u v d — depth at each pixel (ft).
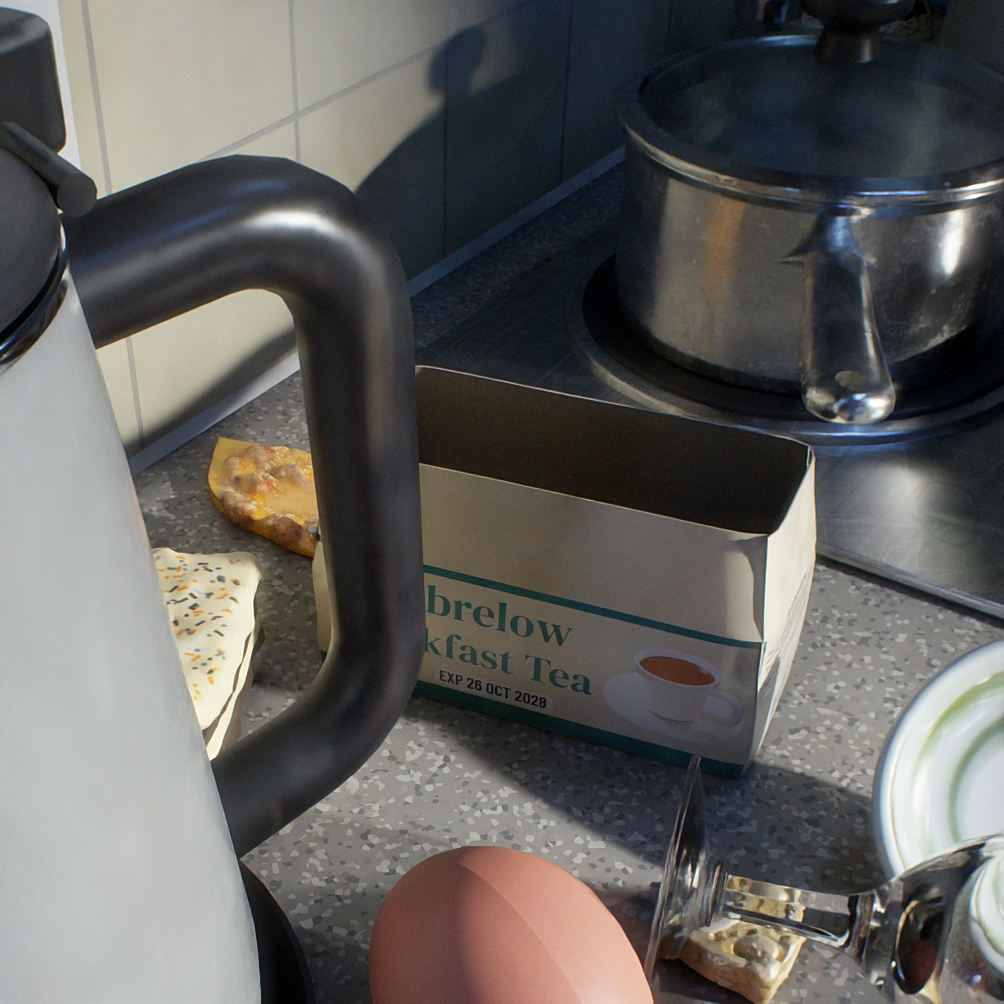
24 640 0.774
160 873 0.930
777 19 2.467
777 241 1.814
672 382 1.972
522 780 1.494
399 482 1.080
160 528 1.836
